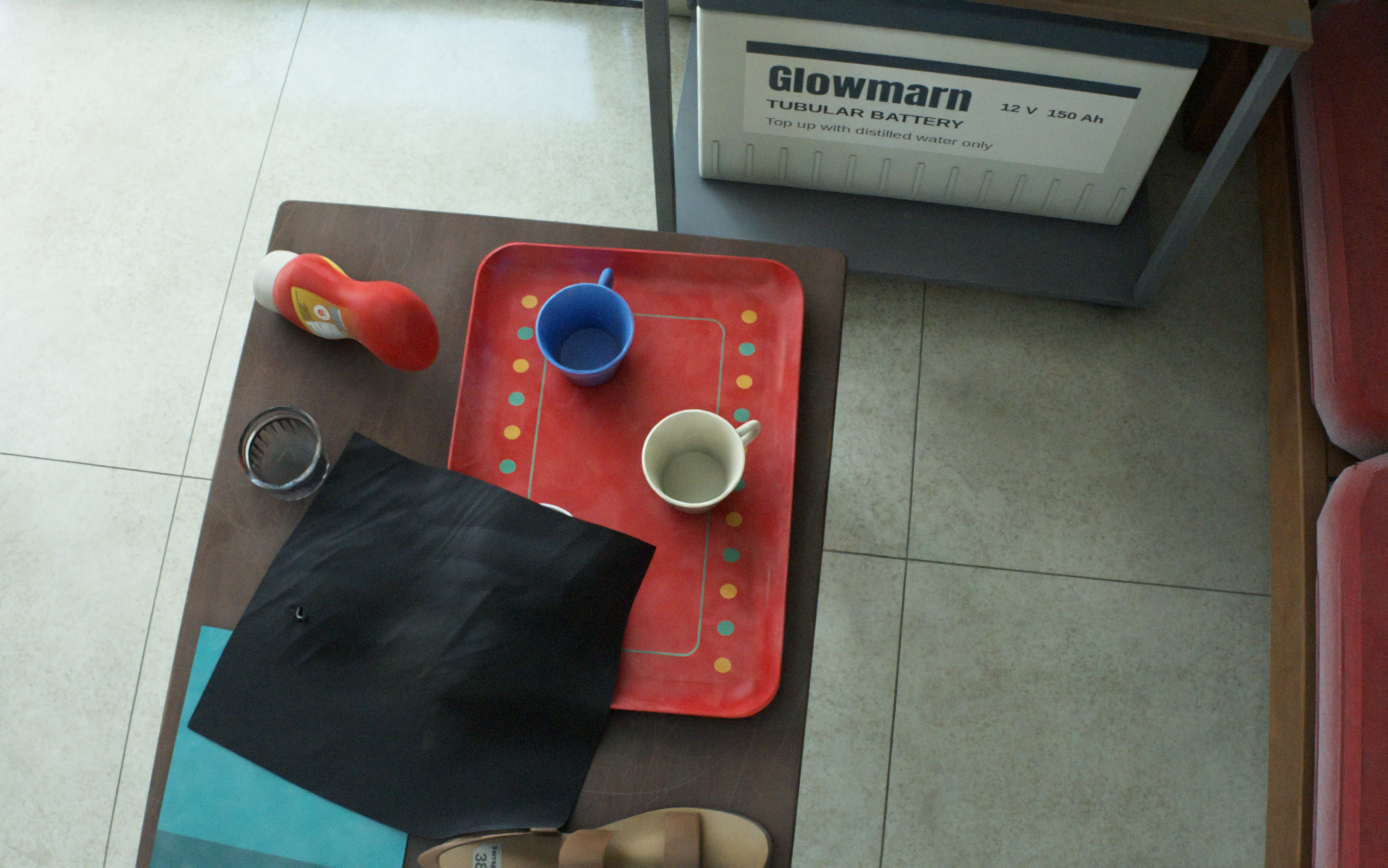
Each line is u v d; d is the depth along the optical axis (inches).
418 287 49.83
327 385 48.63
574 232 50.49
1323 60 53.93
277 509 47.15
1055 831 59.50
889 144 61.80
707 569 46.28
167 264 68.80
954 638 62.38
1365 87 53.21
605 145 70.72
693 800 43.94
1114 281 64.84
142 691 61.69
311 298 46.42
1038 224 65.82
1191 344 67.00
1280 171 56.39
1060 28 52.64
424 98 71.79
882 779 60.36
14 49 73.54
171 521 64.39
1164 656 61.98
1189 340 67.07
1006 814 59.78
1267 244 57.52
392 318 44.58
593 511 46.95
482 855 42.52
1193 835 59.31
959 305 67.69
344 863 43.13
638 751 44.46
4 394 66.56
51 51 73.40
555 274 49.73
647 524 46.79
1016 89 56.70
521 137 70.93
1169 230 59.09
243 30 73.49
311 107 71.73
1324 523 49.33
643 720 44.79
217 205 69.87
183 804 43.71
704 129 62.53
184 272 68.64
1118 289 64.70
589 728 44.16
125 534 64.15
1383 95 53.01
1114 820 59.61
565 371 46.18
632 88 71.84
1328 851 44.84
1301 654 49.29
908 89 57.76
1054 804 59.89
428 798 43.80
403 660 44.73
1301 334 53.39
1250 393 66.14
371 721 44.59
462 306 49.57
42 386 66.68
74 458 65.42
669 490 46.93
